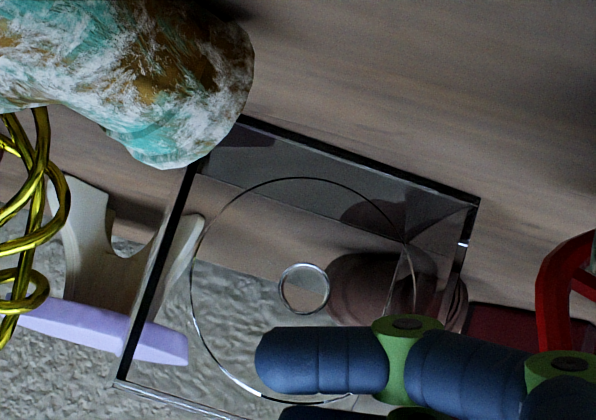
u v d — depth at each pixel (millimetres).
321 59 251
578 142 253
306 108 287
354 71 252
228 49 233
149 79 220
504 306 456
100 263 473
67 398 586
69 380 588
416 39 225
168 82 223
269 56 259
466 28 213
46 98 225
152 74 220
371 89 260
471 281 428
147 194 454
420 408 244
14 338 594
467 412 225
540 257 362
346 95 269
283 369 236
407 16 215
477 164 290
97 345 500
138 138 231
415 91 253
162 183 425
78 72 213
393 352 235
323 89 270
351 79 257
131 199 474
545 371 213
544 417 196
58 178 311
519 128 255
